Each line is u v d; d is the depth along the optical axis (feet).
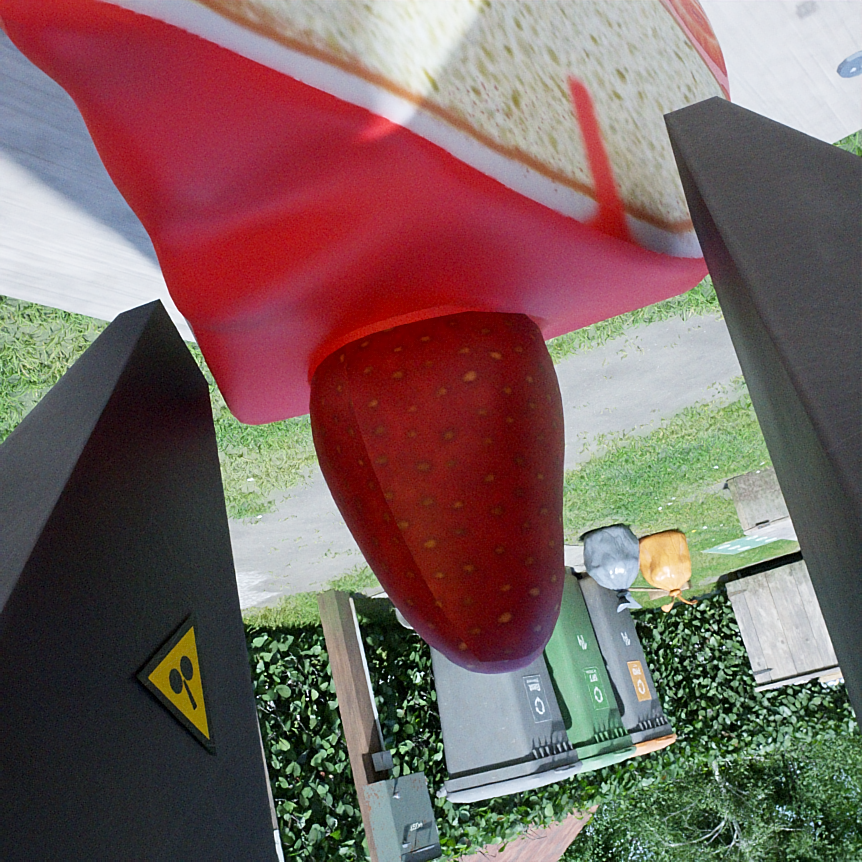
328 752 16.713
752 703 27.228
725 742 27.471
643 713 19.046
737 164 0.276
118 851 0.253
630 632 19.906
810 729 26.454
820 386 0.192
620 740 17.717
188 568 0.328
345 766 17.516
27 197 0.594
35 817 0.229
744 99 0.674
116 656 0.277
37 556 0.257
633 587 23.829
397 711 18.716
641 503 14.933
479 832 19.114
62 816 0.238
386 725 18.133
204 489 0.354
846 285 0.214
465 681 16.355
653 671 27.964
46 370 6.422
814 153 0.264
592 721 17.316
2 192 0.584
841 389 0.189
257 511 10.651
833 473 0.176
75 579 0.269
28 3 0.181
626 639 19.647
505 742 15.781
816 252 0.228
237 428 8.207
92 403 0.314
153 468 0.325
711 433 11.769
